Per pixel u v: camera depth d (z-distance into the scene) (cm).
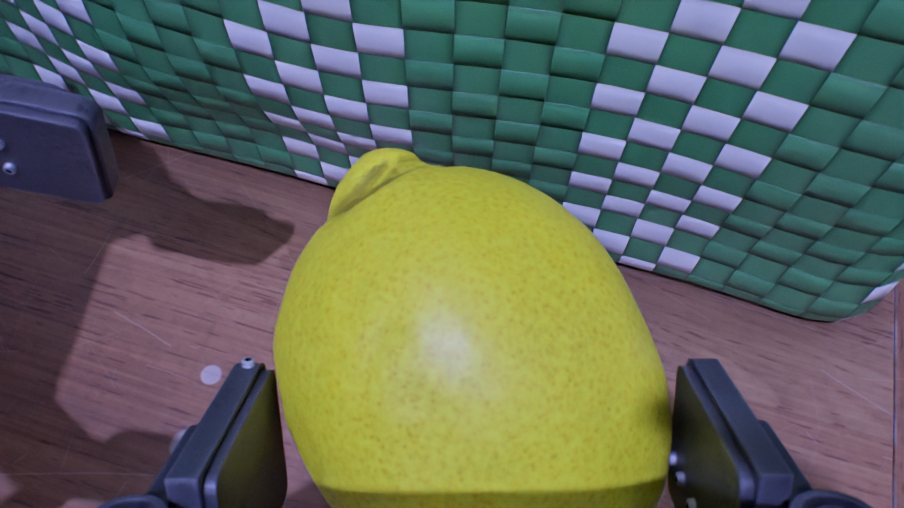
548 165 22.3
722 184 20.6
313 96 21.2
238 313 25.6
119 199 27.7
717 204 21.6
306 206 27.8
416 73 19.2
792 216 20.7
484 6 16.9
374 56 18.9
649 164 21.0
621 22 16.6
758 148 18.9
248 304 25.7
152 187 28.0
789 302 24.8
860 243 20.9
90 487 22.5
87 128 14.9
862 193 18.9
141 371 24.4
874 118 16.8
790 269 23.3
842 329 25.9
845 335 25.8
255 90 21.9
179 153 28.9
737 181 20.3
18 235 26.8
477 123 20.9
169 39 20.8
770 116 17.8
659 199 22.5
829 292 23.6
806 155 18.4
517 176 23.4
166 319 25.4
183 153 28.9
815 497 11.0
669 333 25.7
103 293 25.8
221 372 24.5
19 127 14.7
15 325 25.1
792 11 15.2
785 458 12.7
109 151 16.2
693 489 13.7
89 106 14.8
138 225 27.2
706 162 20.1
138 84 24.0
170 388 24.2
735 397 13.1
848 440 24.0
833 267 22.4
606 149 20.9
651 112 19.1
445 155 22.9
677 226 23.6
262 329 25.3
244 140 26.3
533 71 18.6
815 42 15.6
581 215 24.6
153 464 22.9
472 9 17.0
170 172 28.4
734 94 17.6
